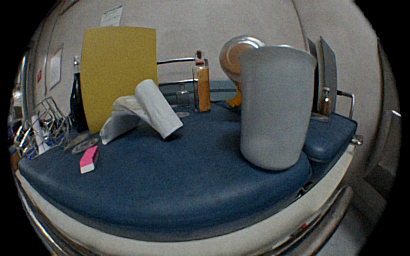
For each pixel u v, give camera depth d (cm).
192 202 6.6
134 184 7.6
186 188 7.6
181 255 6.6
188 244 8.0
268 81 6.0
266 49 5.1
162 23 49.4
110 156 11.4
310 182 12.5
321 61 20.9
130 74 25.9
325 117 19.6
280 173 8.0
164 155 11.9
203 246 7.8
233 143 13.7
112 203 5.6
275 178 7.7
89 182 6.5
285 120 6.2
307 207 9.0
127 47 22.1
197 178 8.5
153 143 14.9
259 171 8.6
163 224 5.9
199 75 27.9
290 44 67.9
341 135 11.9
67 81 40.6
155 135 17.8
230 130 17.9
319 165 10.1
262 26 59.5
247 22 57.3
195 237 7.3
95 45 14.3
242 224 7.8
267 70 5.8
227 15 53.6
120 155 11.8
